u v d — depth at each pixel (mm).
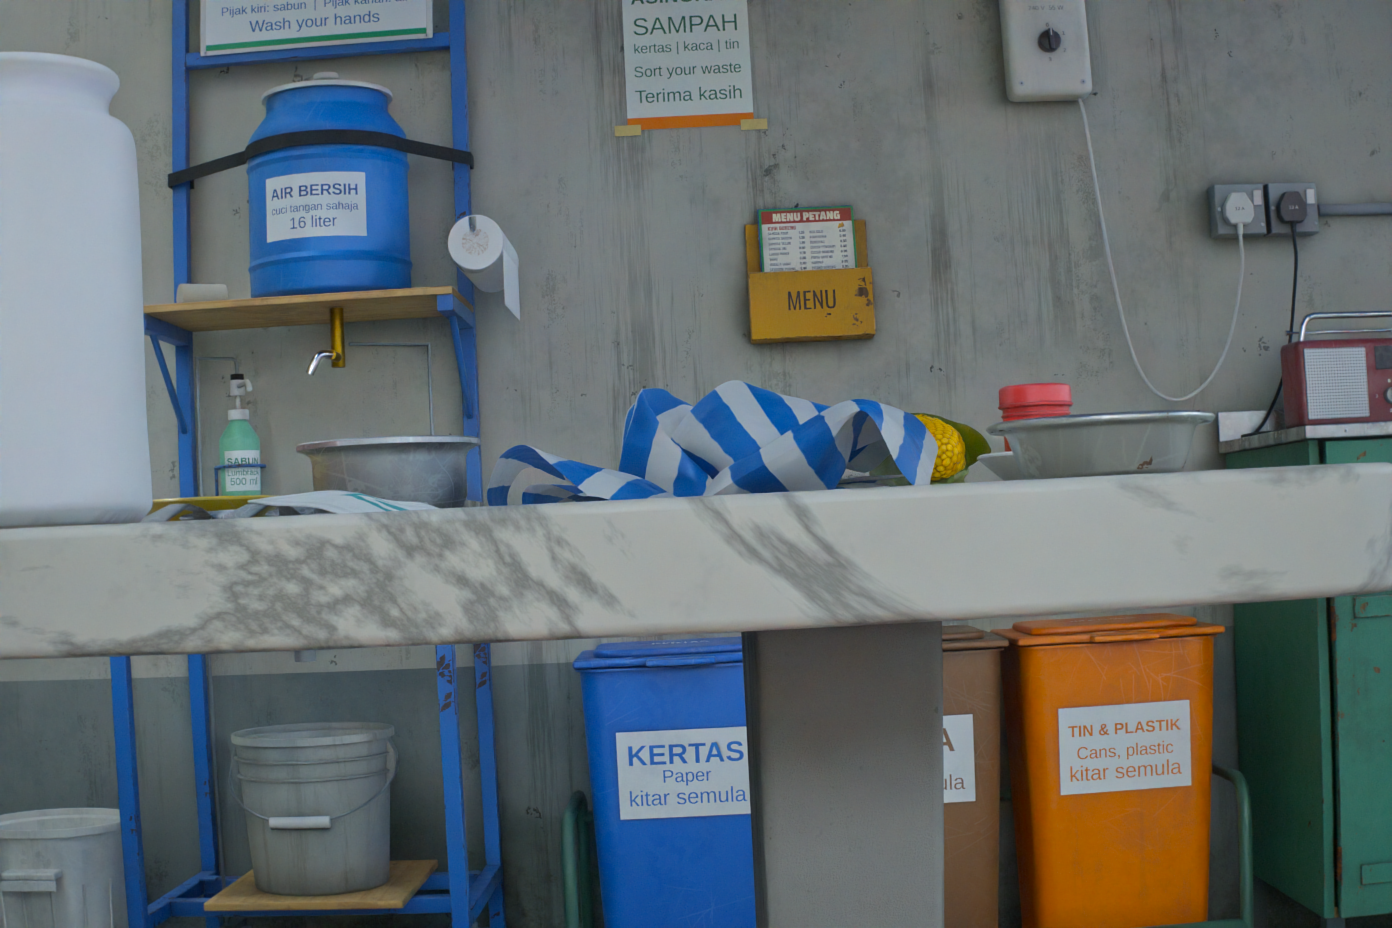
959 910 2663
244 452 2898
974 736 2661
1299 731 2629
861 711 778
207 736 2961
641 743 2664
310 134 2746
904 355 3015
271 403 3026
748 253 3016
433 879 2864
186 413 2975
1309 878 2587
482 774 2947
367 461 1039
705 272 3025
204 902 2678
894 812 789
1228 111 3024
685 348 3020
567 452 3017
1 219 704
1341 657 2513
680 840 2668
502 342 3025
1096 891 2661
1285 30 3028
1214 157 3021
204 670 2971
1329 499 658
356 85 2799
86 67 739
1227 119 3023
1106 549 658
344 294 2734
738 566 660
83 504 715
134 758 2569
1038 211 3021
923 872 795
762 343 3013
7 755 3010
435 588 661
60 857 2677
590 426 3018
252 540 662
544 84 3040
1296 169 3018
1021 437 794
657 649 2690
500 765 2999
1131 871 2661
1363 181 3016
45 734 3011
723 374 3018
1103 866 2661
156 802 3004
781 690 776
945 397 3012
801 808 788
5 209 705
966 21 3035
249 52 2996
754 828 1042
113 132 744
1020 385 1123
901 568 659
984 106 3029
